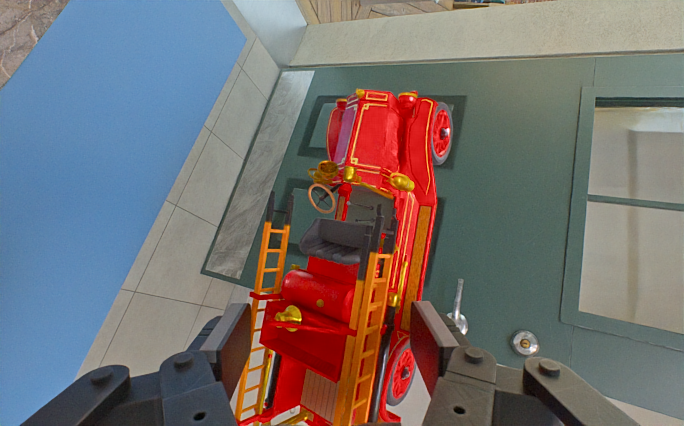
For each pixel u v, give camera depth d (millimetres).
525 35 1244
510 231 964
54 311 273
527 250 931
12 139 236
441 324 118
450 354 105
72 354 290
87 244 289
